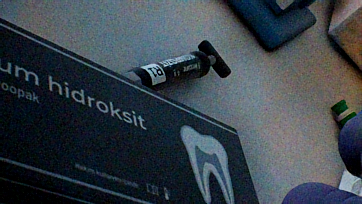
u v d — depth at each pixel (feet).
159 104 0.602
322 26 1.743
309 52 1.476
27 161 0.422
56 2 0.766
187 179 0.556
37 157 0.432
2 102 0.440
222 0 1.241
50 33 0.714
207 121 0.655
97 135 0.498
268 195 0.864
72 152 0.462
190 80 0.908
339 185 1.085
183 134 0.601
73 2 0.797
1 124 0.426
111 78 0.567
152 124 0.570
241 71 1.078
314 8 1.811
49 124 0.463
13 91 0.456
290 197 0.378
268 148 0.962
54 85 0.497
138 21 0.902
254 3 1.234
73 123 0.485
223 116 0.914
